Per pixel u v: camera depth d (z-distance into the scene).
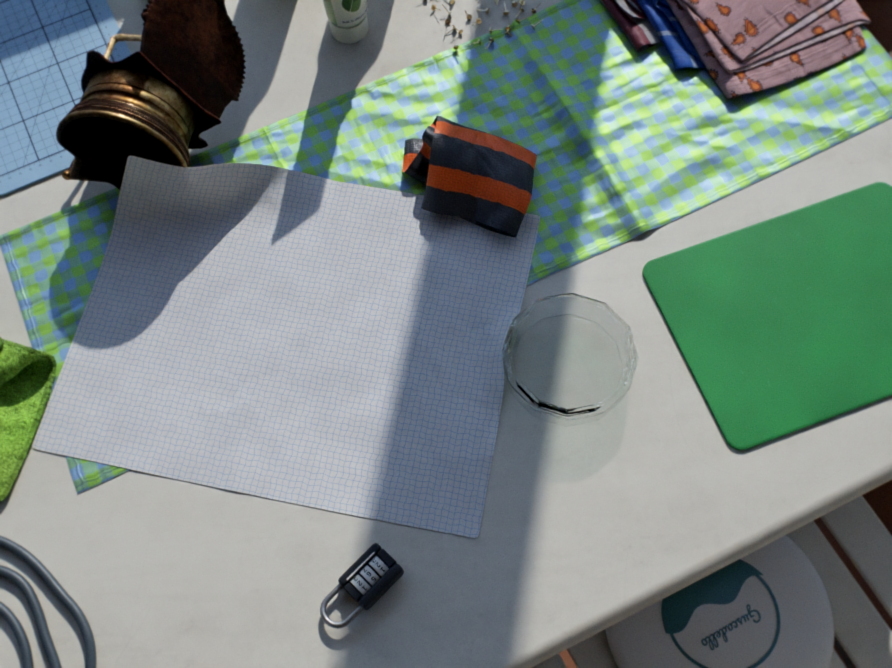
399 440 0.817
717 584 1.008
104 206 0.915
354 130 0.938
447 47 0.974
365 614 0.764
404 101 0.949
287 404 0.832
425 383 0.836
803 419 0.810
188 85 0.870
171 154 0.903
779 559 1.017
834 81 0.941
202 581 0.778
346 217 0.900
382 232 0.893
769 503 0.787
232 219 0.904
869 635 1.010
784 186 0.899
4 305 0.880
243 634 0.761
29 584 0.777
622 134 0.926
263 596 0.772
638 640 0.991
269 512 0.798
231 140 0.939
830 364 0.828
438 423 0.822
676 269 0.867
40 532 0.798
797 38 0.948
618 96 0.943
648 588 0.765
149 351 0.856
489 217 0.878
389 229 0.894
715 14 0.948
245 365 0.847
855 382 0.821
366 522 0.792
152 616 0.769
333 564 0.780
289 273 0.879
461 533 0.785
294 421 0.826
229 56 0.915
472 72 0.960
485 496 0.796
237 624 0.765
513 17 0.985
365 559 0.766
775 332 0.841
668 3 0.960
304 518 0.795
